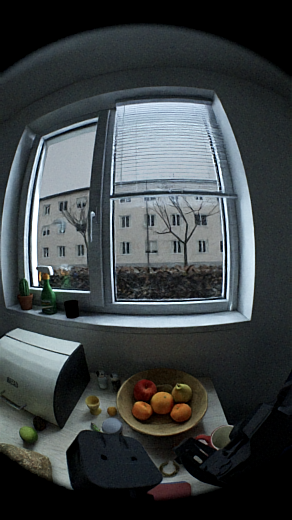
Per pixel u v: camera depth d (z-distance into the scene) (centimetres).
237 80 40.4
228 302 60.3
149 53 33.9
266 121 41.8
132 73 47.4
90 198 62.3
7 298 61.6
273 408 7.6
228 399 49.7
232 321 49.6
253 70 26.9
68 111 57.4
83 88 50.7
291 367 45.4
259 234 46.5
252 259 48.8
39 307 67.5
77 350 43.7
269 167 44.2
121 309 65.0
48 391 27.8
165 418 30.6
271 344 47.0
